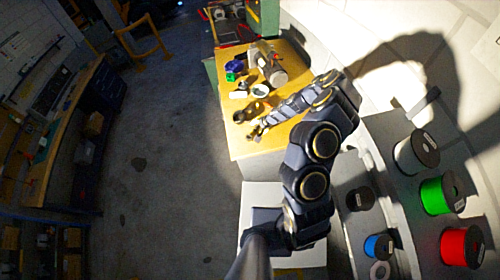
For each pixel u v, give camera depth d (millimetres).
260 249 195
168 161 1835
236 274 101
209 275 1192
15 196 779
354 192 515
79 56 2004
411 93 304
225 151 1810
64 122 1250
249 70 951
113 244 1370
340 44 556
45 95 1263
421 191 229
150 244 1370
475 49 102
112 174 1840
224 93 877
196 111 2153
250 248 195
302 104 384
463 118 166
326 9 544
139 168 1836
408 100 320
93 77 1815
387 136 314
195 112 2146
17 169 867
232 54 1066
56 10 1306
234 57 1032
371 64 430
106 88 2114
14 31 719
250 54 856
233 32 1527
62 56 1620
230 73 883
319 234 216
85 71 1802
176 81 2559
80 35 1962
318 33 683
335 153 180
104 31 2241
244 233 368
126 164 1890
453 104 186
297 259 456
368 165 565
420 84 267
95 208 1610
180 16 4539
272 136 713
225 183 1633
